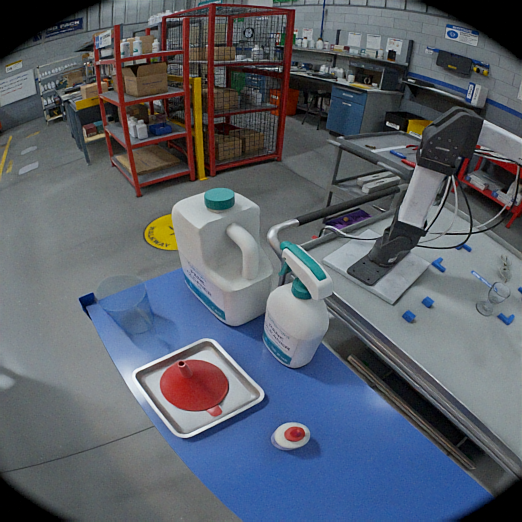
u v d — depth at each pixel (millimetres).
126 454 1073
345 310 663
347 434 462
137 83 1754
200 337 603
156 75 1776
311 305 431
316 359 576
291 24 1746
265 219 2298
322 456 431
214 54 1928
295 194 2569
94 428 1147
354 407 502
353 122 3279
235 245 524
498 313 658
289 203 2465
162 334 602
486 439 426
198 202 491
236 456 430
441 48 2192
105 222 2235
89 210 2353
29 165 3144
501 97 2094
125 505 859
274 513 344
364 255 767
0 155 3638
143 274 1868
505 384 510
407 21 2175
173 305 656
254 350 587
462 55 2064
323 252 792
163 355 568
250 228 515
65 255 1963
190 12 1709
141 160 2638
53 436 1067
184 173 2570
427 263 757
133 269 1894
